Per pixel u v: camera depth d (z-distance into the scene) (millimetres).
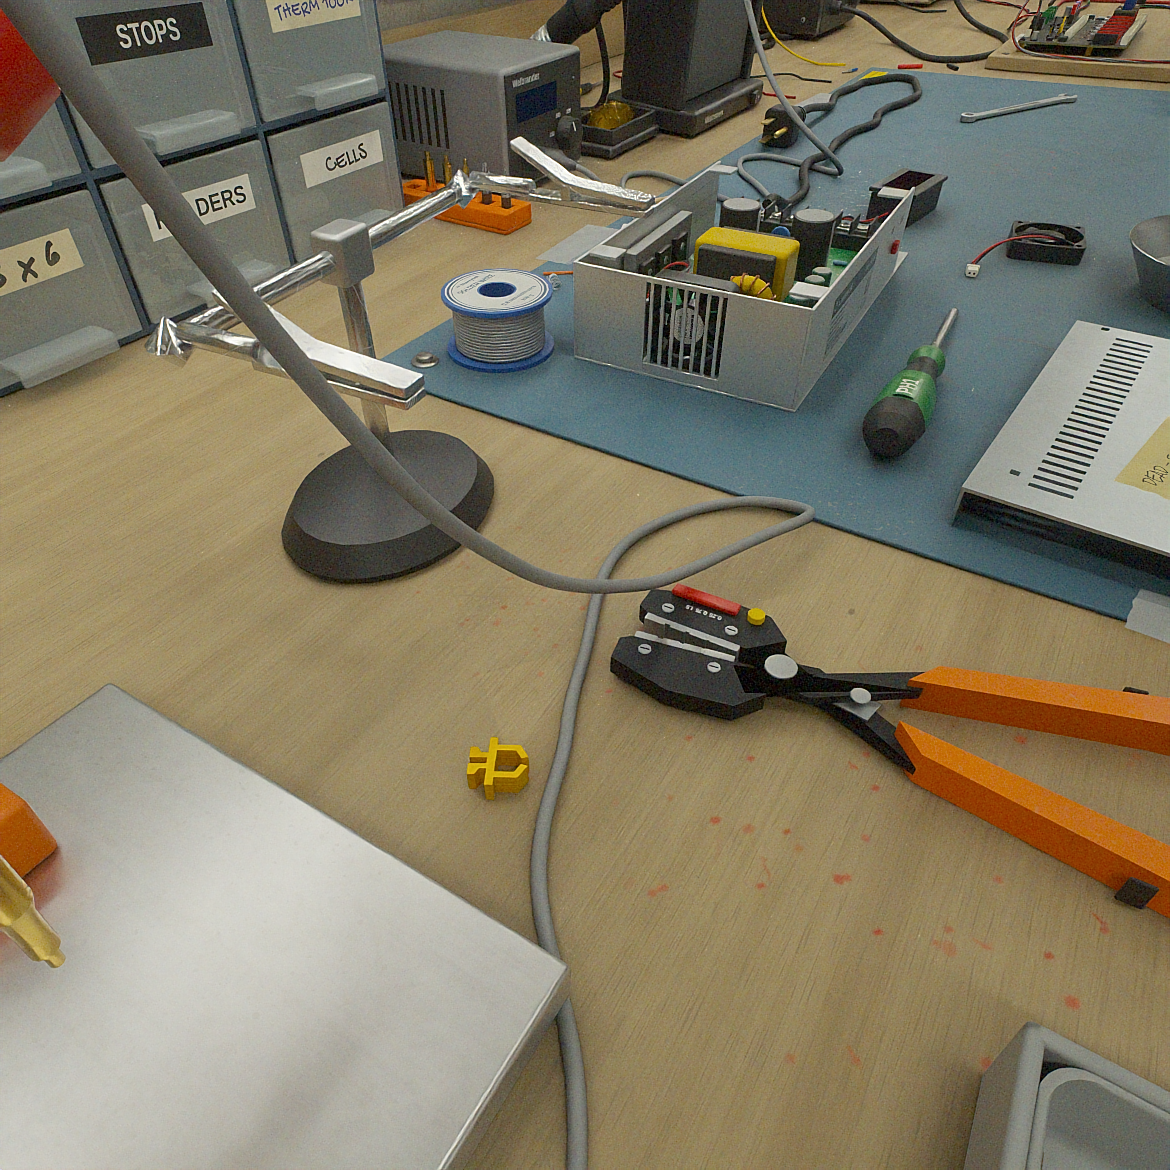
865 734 241
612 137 673
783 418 379
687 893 211
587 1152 169
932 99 806
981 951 201
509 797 233
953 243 534
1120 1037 187
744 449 360
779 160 666
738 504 329
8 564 309
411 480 159
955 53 967
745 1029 188
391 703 258
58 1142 160
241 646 277
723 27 734
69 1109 164
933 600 291
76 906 194
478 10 792
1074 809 215
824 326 378
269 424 382
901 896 211
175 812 212
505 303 401
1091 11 1065
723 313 375
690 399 392
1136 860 205
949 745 230
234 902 194
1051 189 607
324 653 274
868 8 1201
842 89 818
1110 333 398
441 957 184
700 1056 184
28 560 311
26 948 130
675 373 400
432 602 292
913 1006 191
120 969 183
